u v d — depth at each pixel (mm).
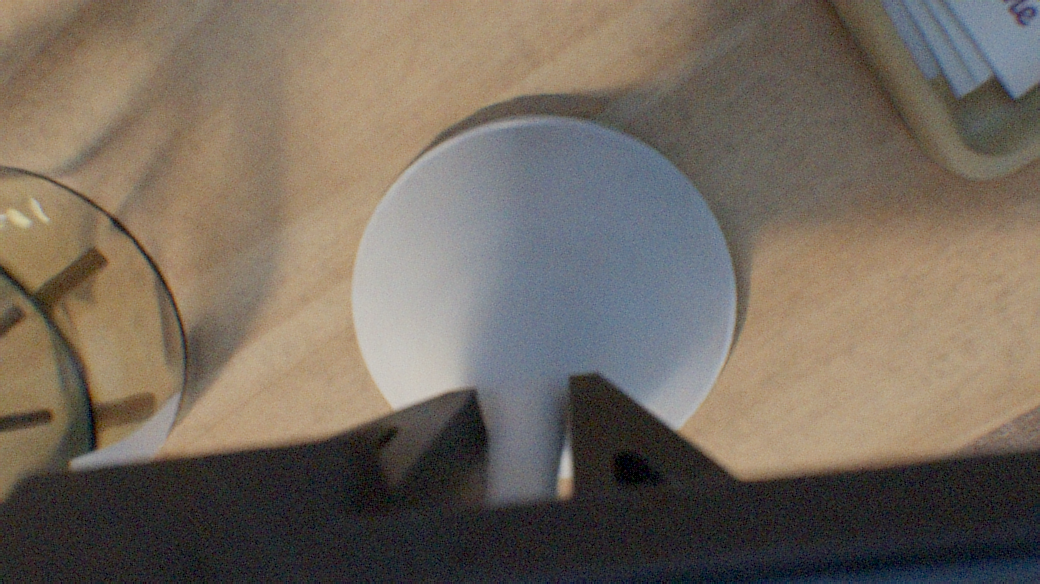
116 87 149
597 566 51
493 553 53
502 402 108
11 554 62
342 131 149
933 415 159
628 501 55
